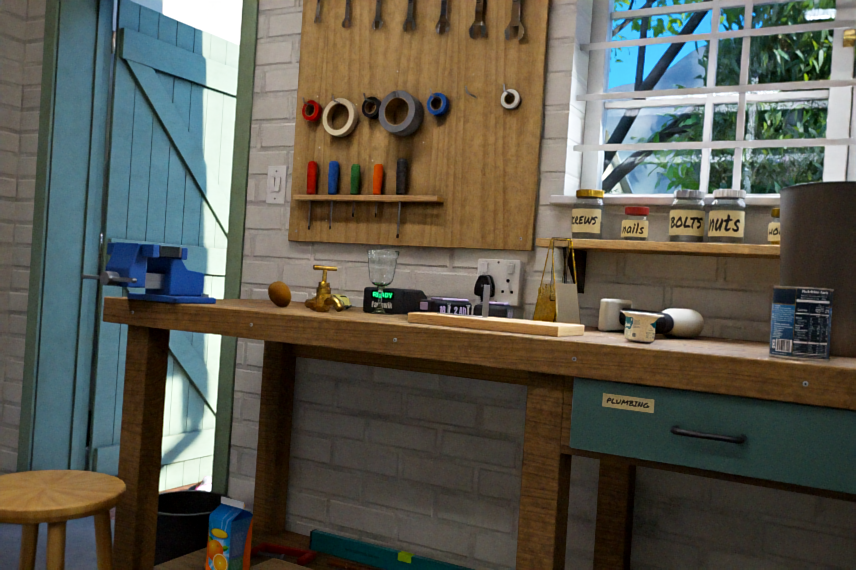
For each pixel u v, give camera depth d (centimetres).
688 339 165.7
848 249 136.8
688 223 177.5
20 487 161.5
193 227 354.3
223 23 396.0
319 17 235.8
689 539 186.4
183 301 178.2
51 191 296.8
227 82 364.1
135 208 327.2
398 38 224.7
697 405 127.5
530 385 143.2
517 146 206.9
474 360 143.2
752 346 155.0
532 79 205.5
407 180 222.1
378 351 152.8
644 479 191.6
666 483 189.1
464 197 213.7
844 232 136.6
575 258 191.8
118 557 190.8
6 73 299.7
